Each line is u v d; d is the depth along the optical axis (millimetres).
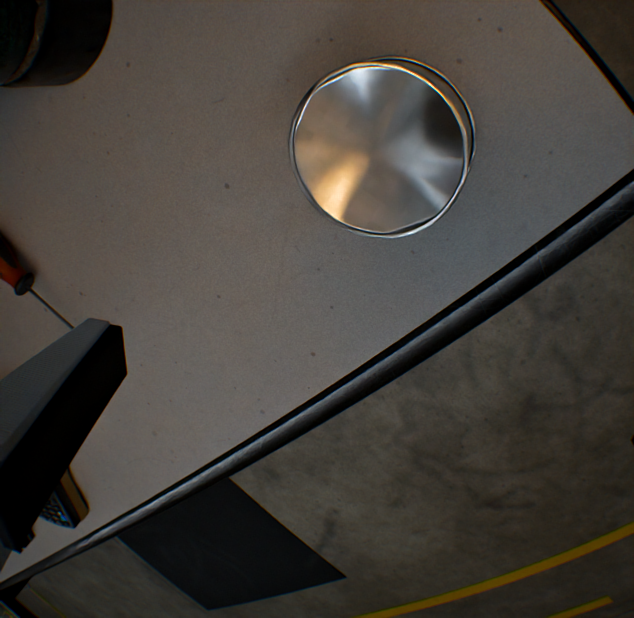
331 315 273
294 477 1494
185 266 290
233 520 1693
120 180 279
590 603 1379
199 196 267
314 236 257
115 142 269
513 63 191
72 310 339
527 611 1480
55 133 280
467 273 239
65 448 54
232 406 326
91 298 327
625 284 948
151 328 320
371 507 1452
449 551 1443
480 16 187
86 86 259
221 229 272
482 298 243
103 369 63
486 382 1154
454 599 1550
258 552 1741
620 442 1101
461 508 1348
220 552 1827
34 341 371
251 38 222
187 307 302
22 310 360
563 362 1069
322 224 252
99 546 2208
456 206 227
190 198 270
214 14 221
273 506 1590
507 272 233
